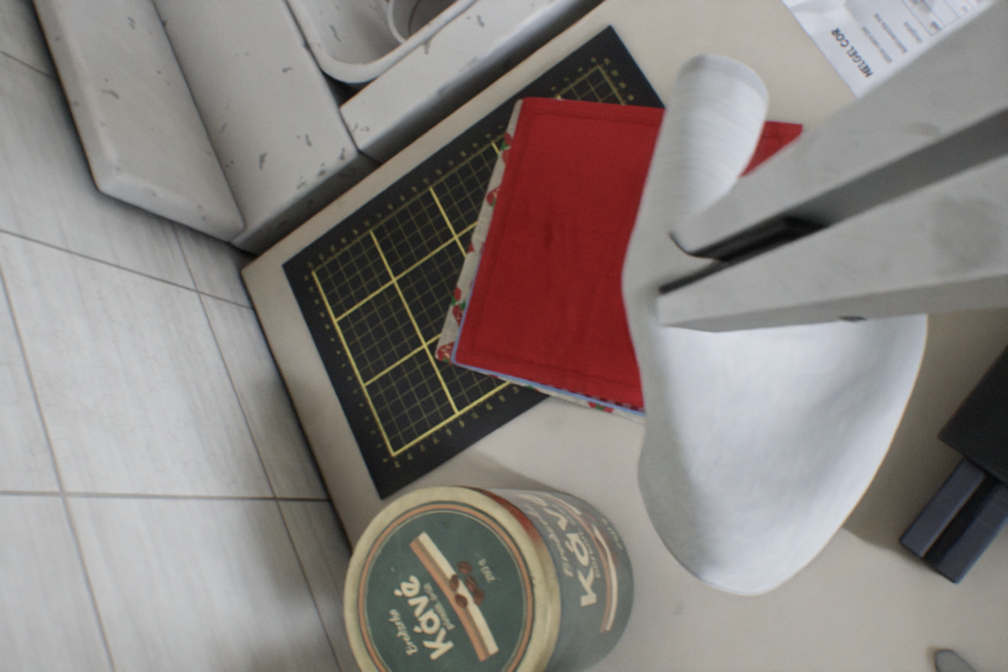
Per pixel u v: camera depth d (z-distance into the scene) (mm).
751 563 317
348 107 632
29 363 428
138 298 531
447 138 594
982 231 108
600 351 517
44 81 574
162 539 438
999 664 419
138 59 646
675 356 193
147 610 406
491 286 553
